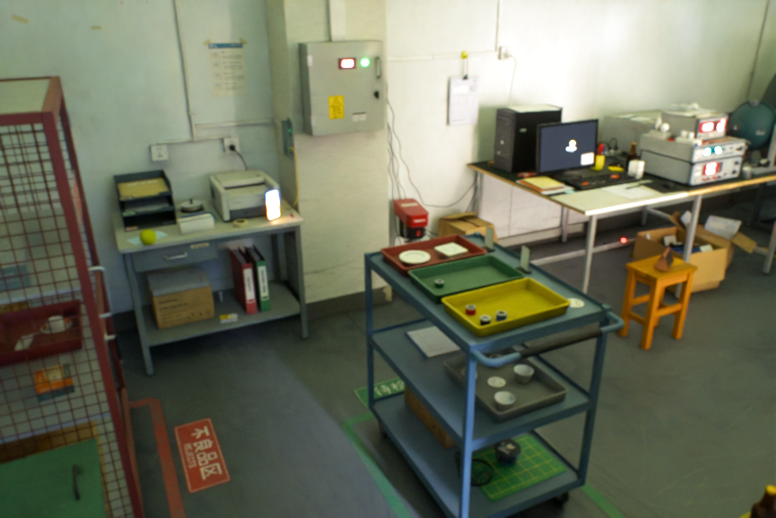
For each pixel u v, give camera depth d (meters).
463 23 3.938
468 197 4.442
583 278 3.541
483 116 4.252
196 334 3.301
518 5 4.063
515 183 3.836
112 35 3.123
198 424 2.858
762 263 4.497
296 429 2.819
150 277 3.417
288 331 3.652
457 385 2.270
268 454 2.666
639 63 4.688
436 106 4.067
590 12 4.329
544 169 3.850
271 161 3.715
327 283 3.747
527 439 2.517
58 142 1.650
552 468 2.361
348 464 2.604
